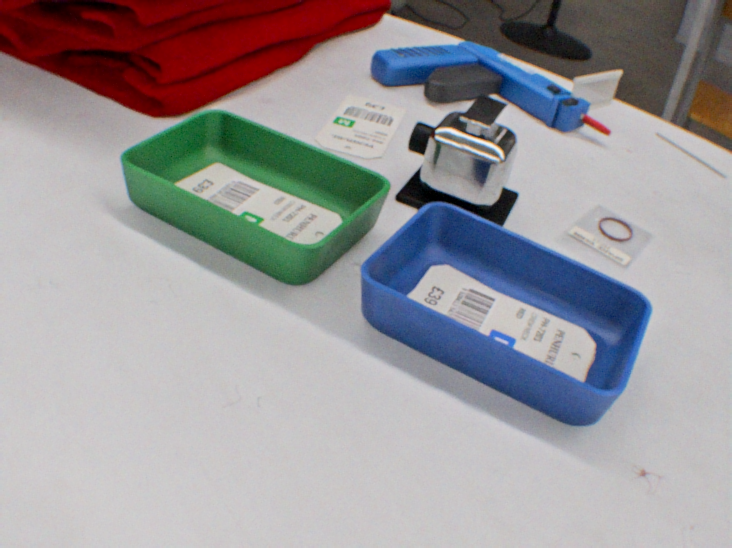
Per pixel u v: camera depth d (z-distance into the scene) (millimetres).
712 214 492
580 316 357
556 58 3572
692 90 1907
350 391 300
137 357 293
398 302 308
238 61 503
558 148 523
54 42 449
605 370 328
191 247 357
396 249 345
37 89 470
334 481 263
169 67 447
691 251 442
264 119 478
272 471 262
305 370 305
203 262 349
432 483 269
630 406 320
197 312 321
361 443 279
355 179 390
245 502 249
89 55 499
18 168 387
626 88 3439
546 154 510
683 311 387
